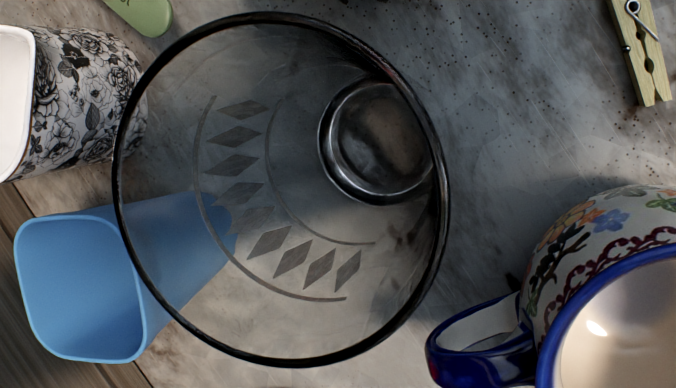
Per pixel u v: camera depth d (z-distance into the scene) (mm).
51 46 250
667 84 227
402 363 301
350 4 267
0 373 276
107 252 283
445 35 258
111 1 256
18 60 298
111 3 256
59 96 246
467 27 255
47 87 238
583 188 255
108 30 308
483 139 264
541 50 248
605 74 242
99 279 276
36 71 227
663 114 238
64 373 307
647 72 228
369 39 269
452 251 280
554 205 261
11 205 340
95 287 273
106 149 296
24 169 246
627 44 227
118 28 306
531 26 247
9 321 296
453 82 262
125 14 255
